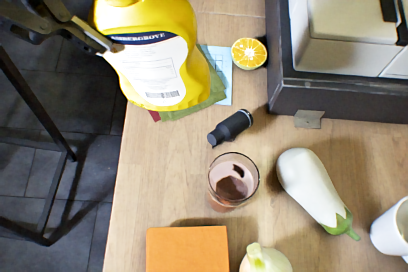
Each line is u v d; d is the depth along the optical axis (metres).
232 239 0.611
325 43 0.559
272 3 0.738
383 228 0.574
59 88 1.736
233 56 0.727
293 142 0.690
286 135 0.695
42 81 1.745
